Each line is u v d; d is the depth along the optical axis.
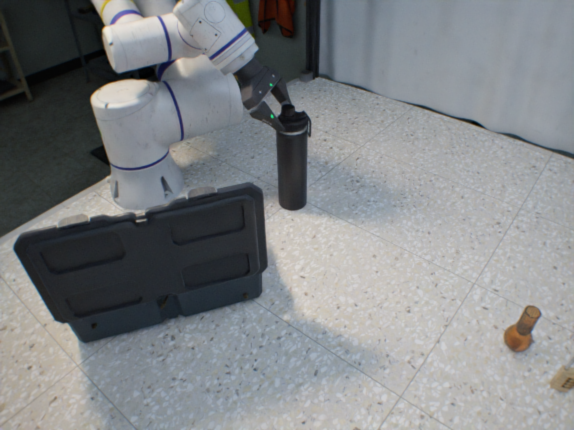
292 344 0.814
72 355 0.801
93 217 0.639
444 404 0.714
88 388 0.749
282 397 0.734
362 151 1.317
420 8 1.358
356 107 1.540
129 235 0.664
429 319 0.848
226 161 1.292
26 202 2.484
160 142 1.070
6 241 1.048
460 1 1.258
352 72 1.663
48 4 3.629
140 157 1.054
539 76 1.233
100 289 0.720
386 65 1.531
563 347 0.785
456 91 1.426
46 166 2.773
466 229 1.043
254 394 0.739
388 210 1.104
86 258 0.671
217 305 0.867
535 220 1.062
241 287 0.857
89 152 2.886
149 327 0.849
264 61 2.821
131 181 1.091
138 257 0.696
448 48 1.363
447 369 0.764
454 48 1.349
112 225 0.647
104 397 0.736
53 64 3.904
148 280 0.734
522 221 1.060
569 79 1.183
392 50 1.485
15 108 3.479
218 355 0.799
